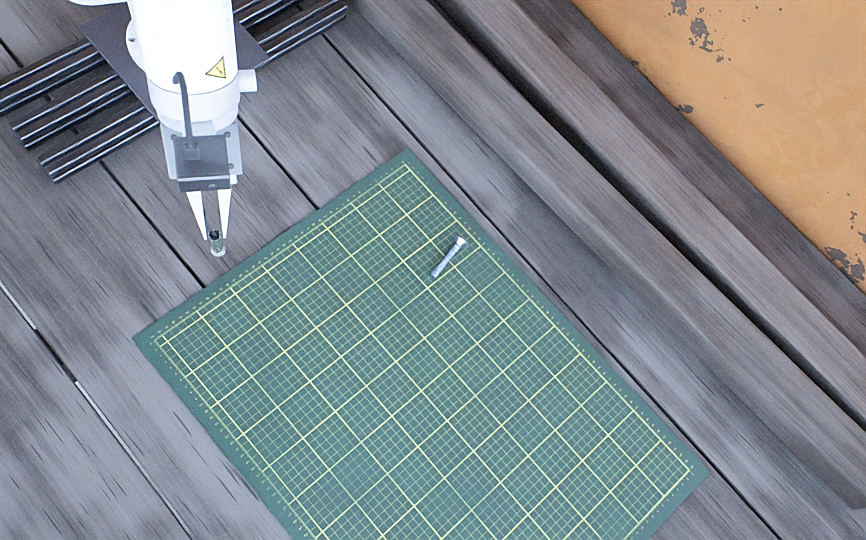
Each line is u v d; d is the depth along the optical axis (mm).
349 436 1035
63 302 1043
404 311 1107
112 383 1016
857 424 1103
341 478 1015
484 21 1245
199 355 1042
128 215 1097
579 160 1183
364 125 1205
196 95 709
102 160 1121
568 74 1234
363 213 1150
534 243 1180
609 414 1101
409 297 1115
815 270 1237
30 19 1179
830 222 1208
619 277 1182
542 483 1053
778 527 1086
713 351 1117
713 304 1132
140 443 996
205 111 723
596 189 1169
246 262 1097
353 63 1241
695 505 1078
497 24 1247
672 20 1213
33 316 1031
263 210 1131
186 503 980
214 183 704
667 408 1121
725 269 1155
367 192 1163
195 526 973
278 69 1215
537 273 1171
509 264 1158
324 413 1041
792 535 1085
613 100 1293
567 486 1057
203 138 708
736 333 1121
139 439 998
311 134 1185
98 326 1039
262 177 1148
